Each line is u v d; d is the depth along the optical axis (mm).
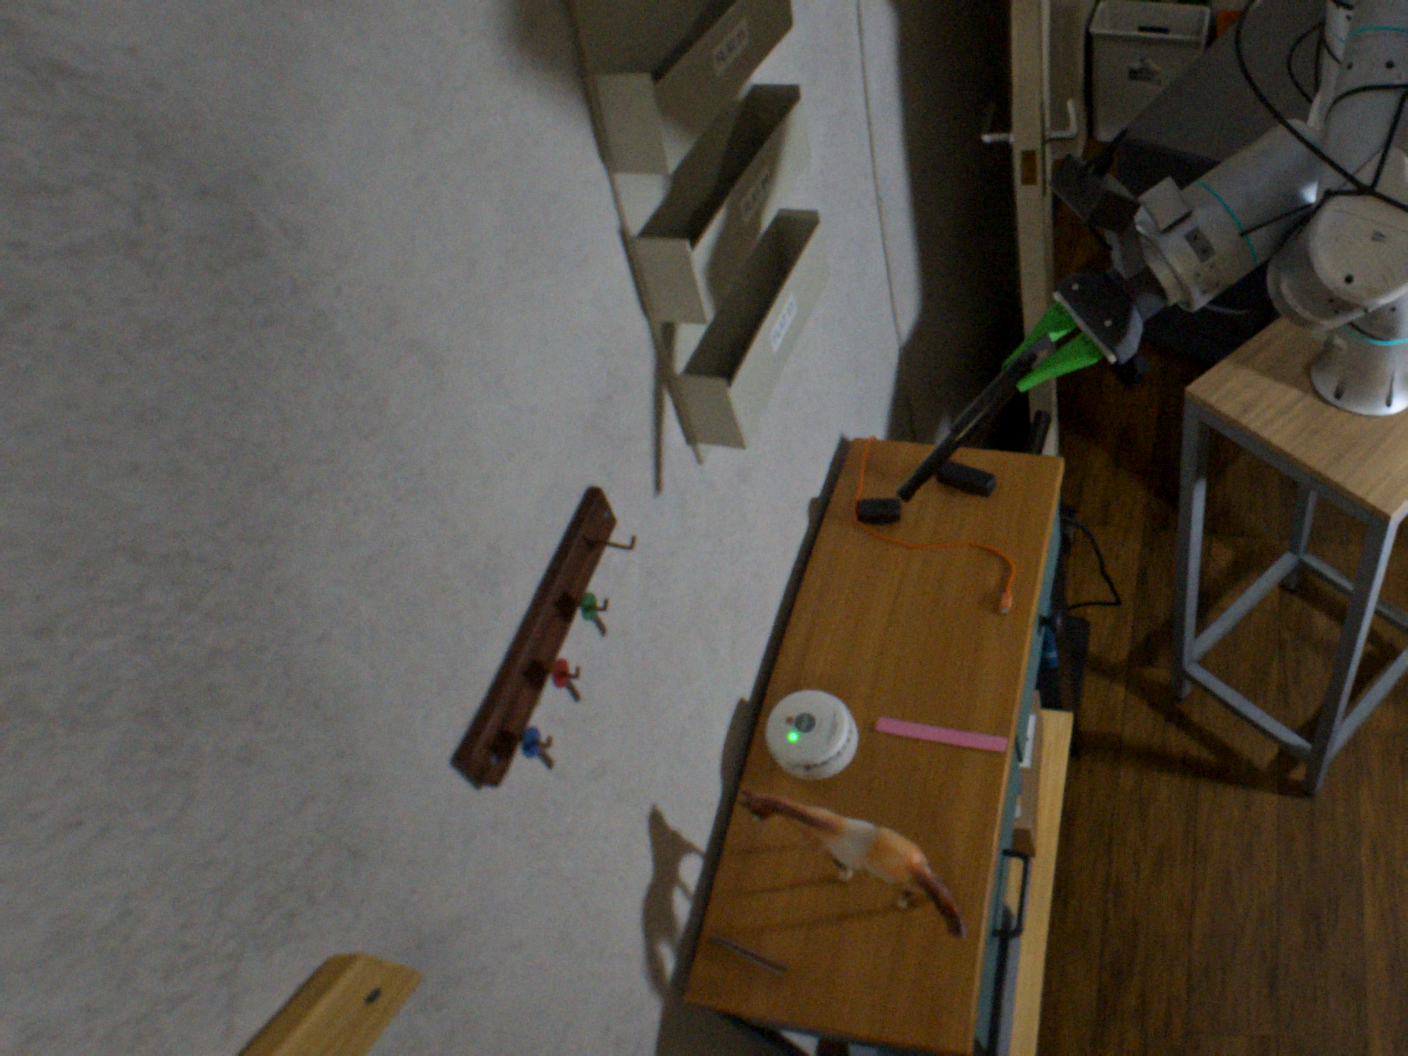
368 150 468
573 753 703
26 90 351
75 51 360
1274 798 1925
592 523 733
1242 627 2215
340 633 469
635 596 830
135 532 383
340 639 469
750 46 862
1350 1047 1563
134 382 377
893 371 1657
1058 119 3388
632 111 708
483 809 583
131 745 393
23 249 351
